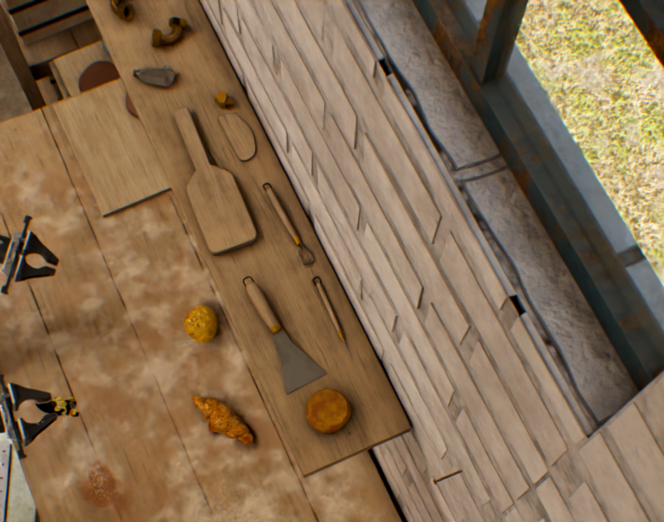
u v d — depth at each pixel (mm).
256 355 1626
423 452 1610
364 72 1089
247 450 2069
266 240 1691
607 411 908
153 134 1758
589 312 938
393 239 1240
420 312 1280
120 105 2317
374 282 1433
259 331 1639
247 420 2090
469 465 1342
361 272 1487
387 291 1401
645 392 750
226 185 1705
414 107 1010
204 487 2045
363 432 1584
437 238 1083
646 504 833
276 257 1681
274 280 1668
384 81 1034
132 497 2039
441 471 1531
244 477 2051
